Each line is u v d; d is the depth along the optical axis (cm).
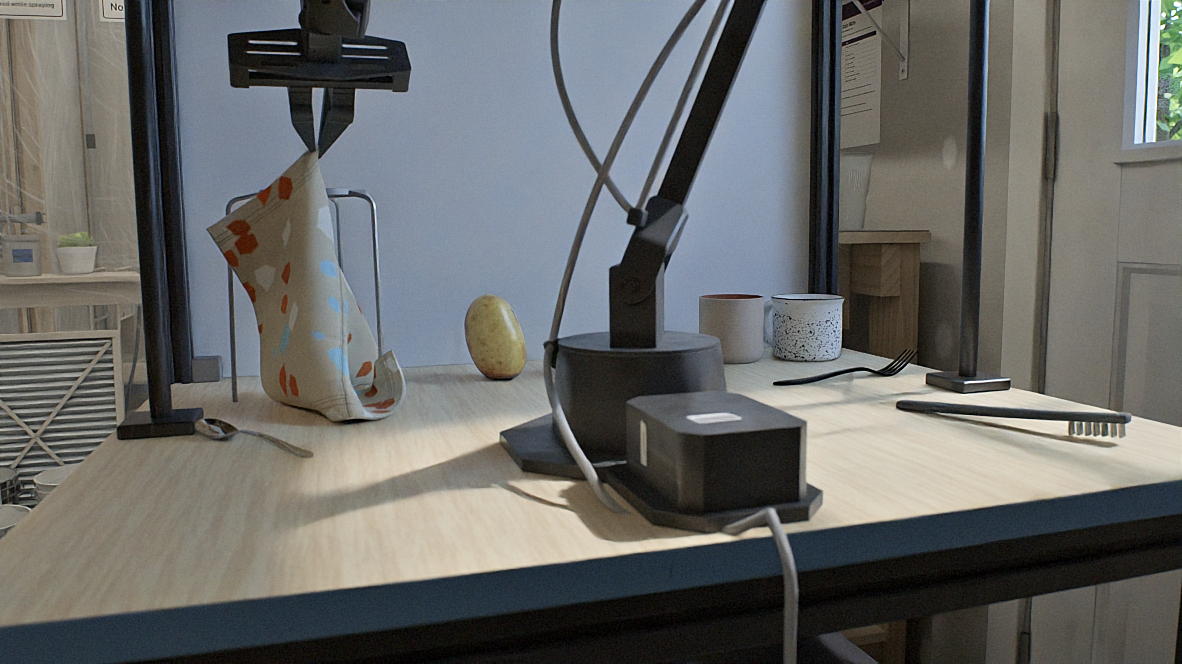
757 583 49.1
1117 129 110.7
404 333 106.0
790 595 43.9
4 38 340.4
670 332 71.2
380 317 85.0
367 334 88.4
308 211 81.7
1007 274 129.5
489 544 46.9
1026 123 124.4
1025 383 126.9
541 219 109.4
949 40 141.6
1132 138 109.7
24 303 258.7
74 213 440.7
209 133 97.2
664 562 46.1
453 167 105.6
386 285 104.8
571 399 63.0
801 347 106.8
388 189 103.6
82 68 434.4
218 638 39.9
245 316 100.5
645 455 54.2
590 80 109.3
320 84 74.7
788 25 116.4
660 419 52.1
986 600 54.1
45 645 37.7
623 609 46.8
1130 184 110.0
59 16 248.2
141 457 65.3
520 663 45.4
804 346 106.7
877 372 96.2
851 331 173.4
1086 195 116.8
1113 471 58.7
